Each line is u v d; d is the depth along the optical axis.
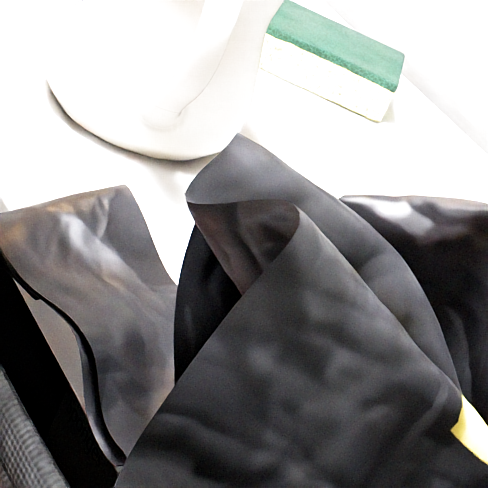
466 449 0.326
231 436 0.294
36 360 0.660
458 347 0.404
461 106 0.699
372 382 0.305
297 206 0.323
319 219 0.327
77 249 0.393
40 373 0.666
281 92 0.618
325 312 0.295
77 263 0.388
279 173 0.322
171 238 0.447
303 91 0.633
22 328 0.643
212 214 0.304
